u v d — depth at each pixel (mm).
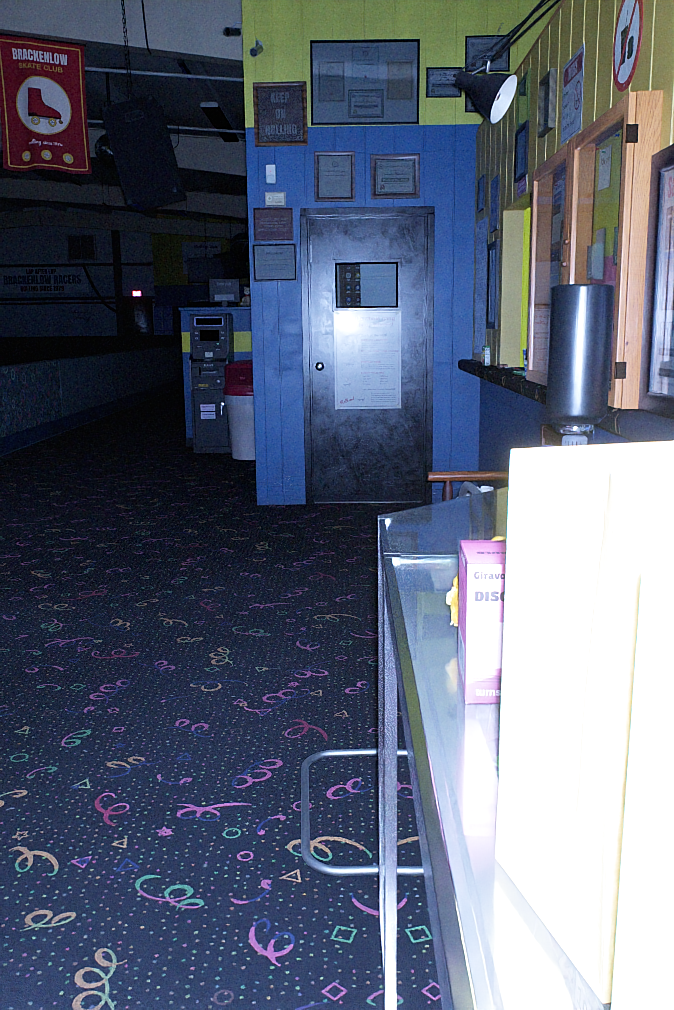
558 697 511
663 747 294
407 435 6624
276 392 6492
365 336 6486
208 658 3604
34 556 5246
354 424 6614
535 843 539
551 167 3469
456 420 6514
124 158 7605
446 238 6265
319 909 2051
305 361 6436
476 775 701
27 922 2020
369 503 6657
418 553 1344
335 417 6606
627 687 429
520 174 4501
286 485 6626
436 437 6540
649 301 2557
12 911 2058
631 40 2765
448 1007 483
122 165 7616
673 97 2432
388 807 1402
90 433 11254
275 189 6222
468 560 799
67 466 8615
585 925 479
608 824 438
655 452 544
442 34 6006
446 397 6482
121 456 9230
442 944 502
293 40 6027
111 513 6423
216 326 9250
